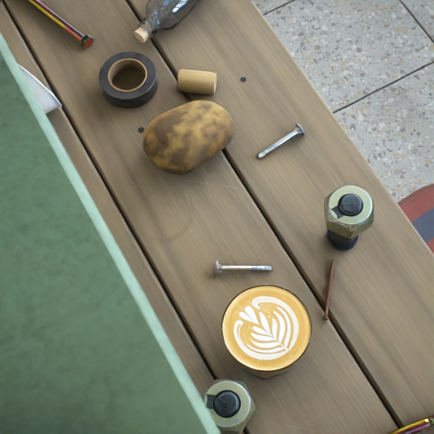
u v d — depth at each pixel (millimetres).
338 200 734
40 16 922
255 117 861
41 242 242
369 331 769
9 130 257
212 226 816
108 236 245
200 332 775
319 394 748
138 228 818
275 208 820
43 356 229
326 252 800
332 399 746
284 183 831
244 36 900
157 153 801
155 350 229
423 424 724
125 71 889
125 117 867
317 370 757
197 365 763
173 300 790
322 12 1892
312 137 849
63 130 864
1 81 265
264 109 864
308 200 822
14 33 914
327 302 777
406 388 747
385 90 1806
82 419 222
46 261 240
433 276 787
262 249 804
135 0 925
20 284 238
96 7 923
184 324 798
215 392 672
